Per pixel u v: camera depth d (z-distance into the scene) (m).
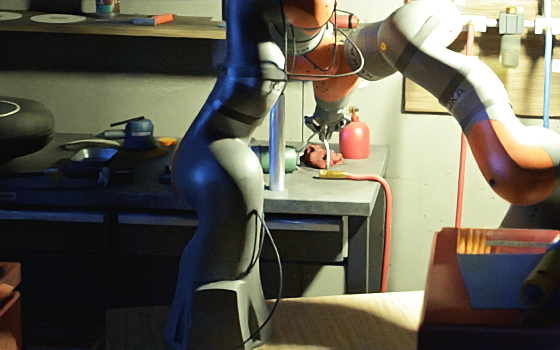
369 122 4.421
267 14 3.212
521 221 3.434
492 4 4.317
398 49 3.438
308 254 3.869
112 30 4.123
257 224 3.191
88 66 4.392
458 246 2.265
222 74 3.200
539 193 3.339
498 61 4.355
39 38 4.374
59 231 3.862
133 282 4.541
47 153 4.162
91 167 3.965
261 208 3.213
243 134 3.264
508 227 3.436
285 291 4.543
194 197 3.167
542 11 4.247
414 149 4.438
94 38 4.373
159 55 4.382
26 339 4.260
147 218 3.823
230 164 3.147
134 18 4.151
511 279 2.122
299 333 3.340
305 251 3.867
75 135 4.377
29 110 4.004
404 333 3.363
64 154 4.157
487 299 2.036
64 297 4.555
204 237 3.177
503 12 4.182
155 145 4.179
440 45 3.504
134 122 4.154
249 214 3.176
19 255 4.526
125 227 3.858
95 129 4.434
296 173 4.047
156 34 4.125
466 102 3.412
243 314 3.223
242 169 3.155
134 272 4.534
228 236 3.172
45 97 4.414
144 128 4.152
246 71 3.174
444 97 3.440
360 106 4.410
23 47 4.381
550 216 3.427
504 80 4.367
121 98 4.412
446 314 1.974
